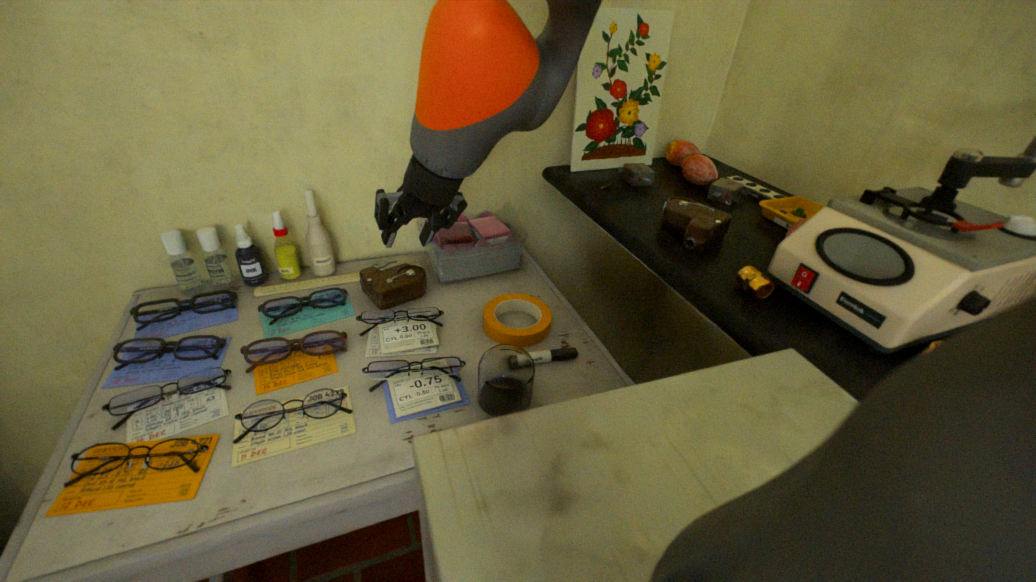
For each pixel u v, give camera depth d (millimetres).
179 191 734
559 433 352
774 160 919
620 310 1294
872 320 482
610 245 1143
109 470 482
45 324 769
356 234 883
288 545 511
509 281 858
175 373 621
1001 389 125
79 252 730
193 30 634
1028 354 128
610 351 1381
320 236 797
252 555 498
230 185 757
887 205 552
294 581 1000
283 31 671
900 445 136
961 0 621
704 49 941
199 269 812
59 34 589
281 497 485
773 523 186
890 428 143
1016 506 106
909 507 125
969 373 135
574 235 1083
